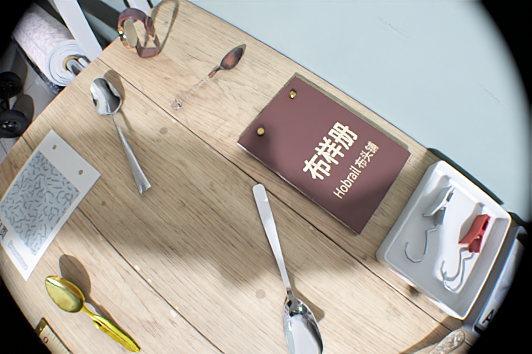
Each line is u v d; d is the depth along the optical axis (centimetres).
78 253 29.5
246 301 27.4
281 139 31.6
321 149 31.0
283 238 29.2
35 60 46.5
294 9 28.2
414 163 31.1
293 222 29.7
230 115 34.0
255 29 36.3
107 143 33.6
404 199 29.9
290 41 33.5
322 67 33.6
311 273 28.0
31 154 33.8
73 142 33.9
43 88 136.7
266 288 27.8
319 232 29.3
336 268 28.1
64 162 32.9
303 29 30.1
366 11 22.4
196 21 39.2
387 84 28.2
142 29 39.3
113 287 28.3
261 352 25.8
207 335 26.5
